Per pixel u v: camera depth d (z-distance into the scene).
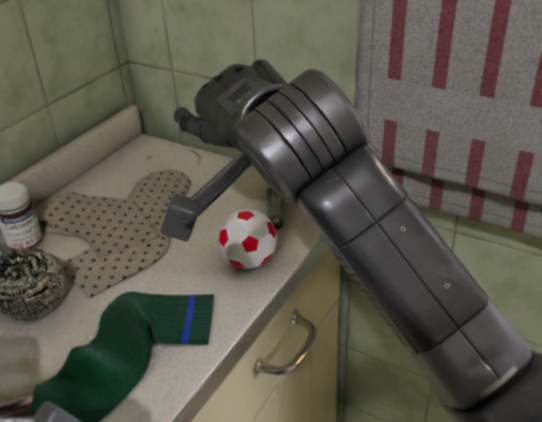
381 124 0.736
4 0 0.793
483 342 0.404
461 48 0.640
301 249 0.788
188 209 0.451
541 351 0.898
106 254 0.788
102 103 0.990
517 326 0.897
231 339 0.672
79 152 0.941
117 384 0.622
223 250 0.736
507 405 0.396
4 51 0.812
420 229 0.408
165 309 0.707
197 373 0.637
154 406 0.607
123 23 0.977
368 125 0.746
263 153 0.402
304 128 0.403
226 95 0.545
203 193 0.465
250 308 0.709
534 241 0.812
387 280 0.406
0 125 0.837
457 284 0.406
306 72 0.424
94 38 0.939
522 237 0.818
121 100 1.025
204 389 0.631
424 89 0.685
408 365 1.053
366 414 1.181
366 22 0.679
